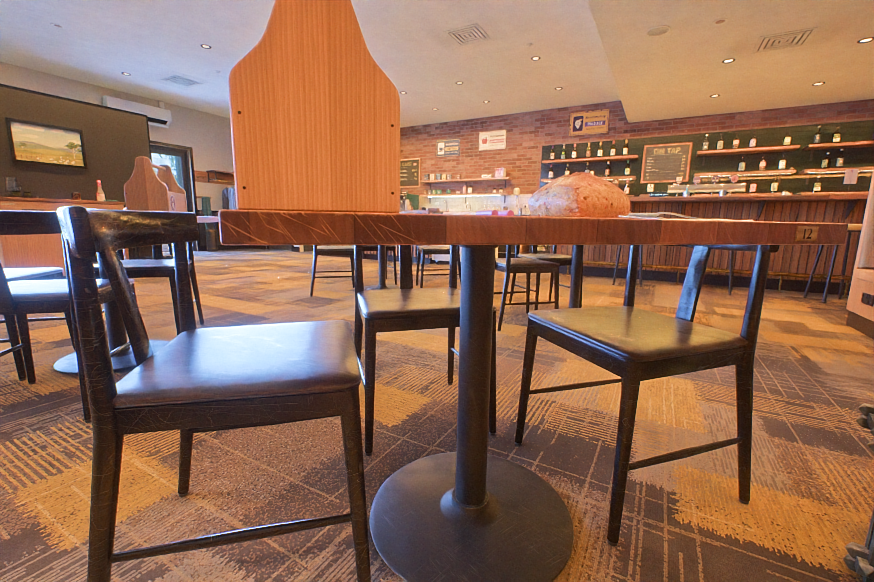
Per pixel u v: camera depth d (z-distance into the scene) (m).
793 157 6.182
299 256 7.876
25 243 3.919
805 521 0.992
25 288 1.445
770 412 1.572
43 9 4.383
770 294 4.335
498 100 7.373
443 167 9.202
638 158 7.223
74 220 0.519
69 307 1.380
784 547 0.910
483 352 0.886
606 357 0.914
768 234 0.545
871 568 0.797
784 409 1.600
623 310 1.242
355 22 0.363
